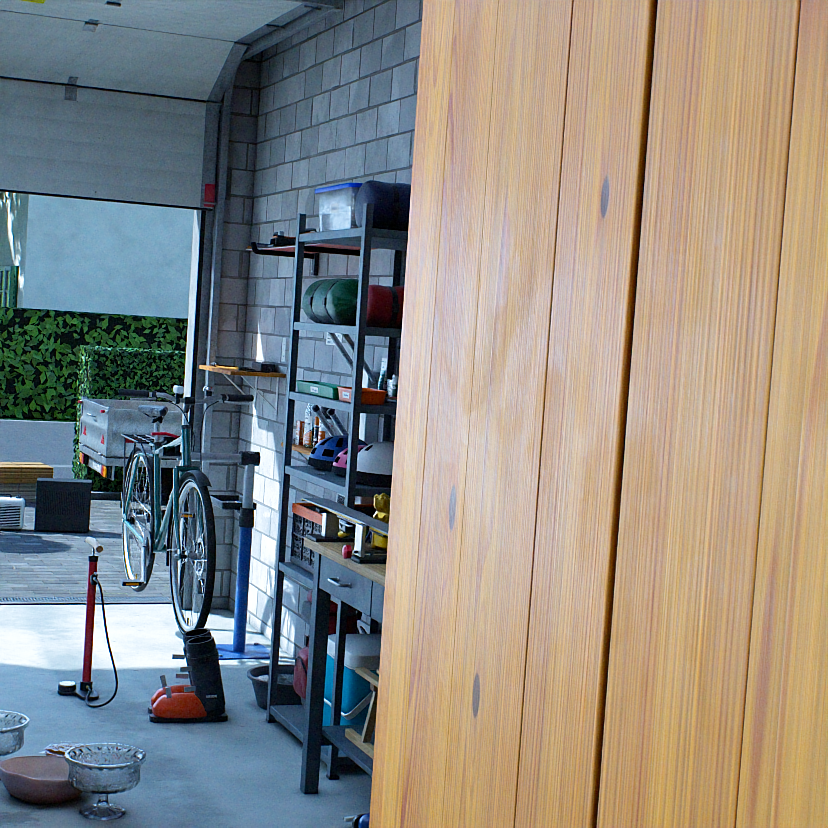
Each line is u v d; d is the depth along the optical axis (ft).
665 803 1.384
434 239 2.578
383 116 20.888
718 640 1.285
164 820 15.638
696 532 1.346
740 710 1.232
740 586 1.246
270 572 24.886
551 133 1.889
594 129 1.713
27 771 16.467
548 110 1.909
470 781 2.117
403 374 2.794
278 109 25.566
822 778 1.086
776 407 1.196
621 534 1.545
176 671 22.161
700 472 1.345
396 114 20.431
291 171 24.726
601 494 1.616
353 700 17.632
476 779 2.083
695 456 1.359
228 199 26.633
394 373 19.977
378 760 2.827
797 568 1.144
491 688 2.030
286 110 25.121
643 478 1.490
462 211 2.372
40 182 25.216
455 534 2.295
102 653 23.000
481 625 2.104
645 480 1.484
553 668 1.754
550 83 1.906
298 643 23.385
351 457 17.253
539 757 1.790
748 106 1.284
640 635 1.473
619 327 1.587
